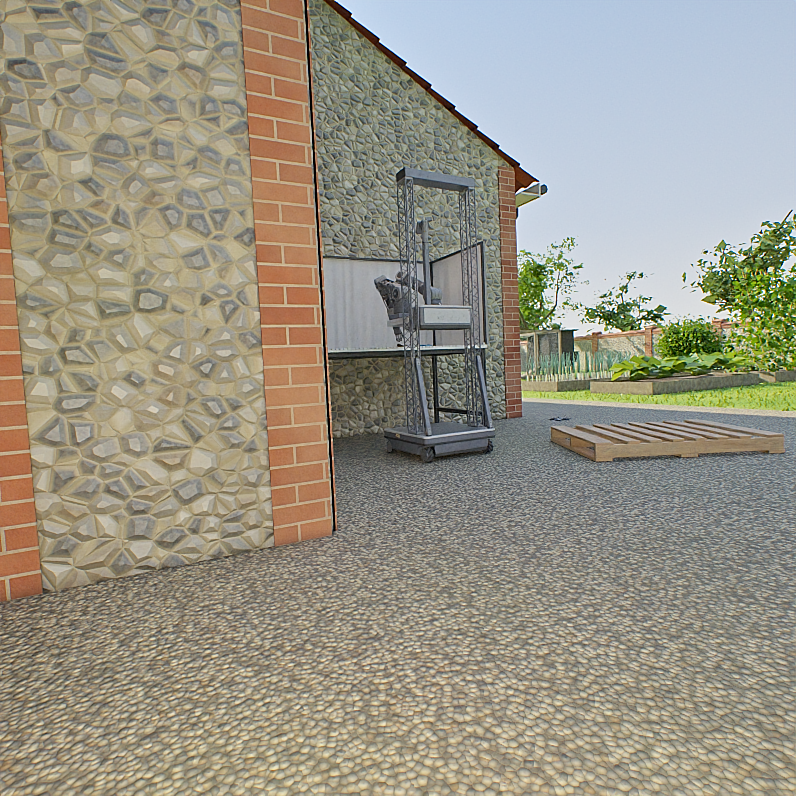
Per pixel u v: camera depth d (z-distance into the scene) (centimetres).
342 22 469.4
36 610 144.6
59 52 153.8
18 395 151.4
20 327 151.7
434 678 104.7
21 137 150.3
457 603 137.0
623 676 102.5
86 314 159.3
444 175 346.1
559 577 150.3
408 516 218.3
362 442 442.0
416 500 243.6
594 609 130.3
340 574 160.0
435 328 346.6
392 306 400.0
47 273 154.3
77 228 157.4
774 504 211.2
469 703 96.5
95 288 160.1
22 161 150.6
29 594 154.3
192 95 171.0
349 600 141.8
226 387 179.2
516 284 571.8
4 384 149.8
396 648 116.5
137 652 120.0
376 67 486.3
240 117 178.3
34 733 93.8
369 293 484.3
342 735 89.7
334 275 468.6
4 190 148.2
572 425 489.5
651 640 115.0
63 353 156.8
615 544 174.6
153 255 167.3
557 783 77.4
